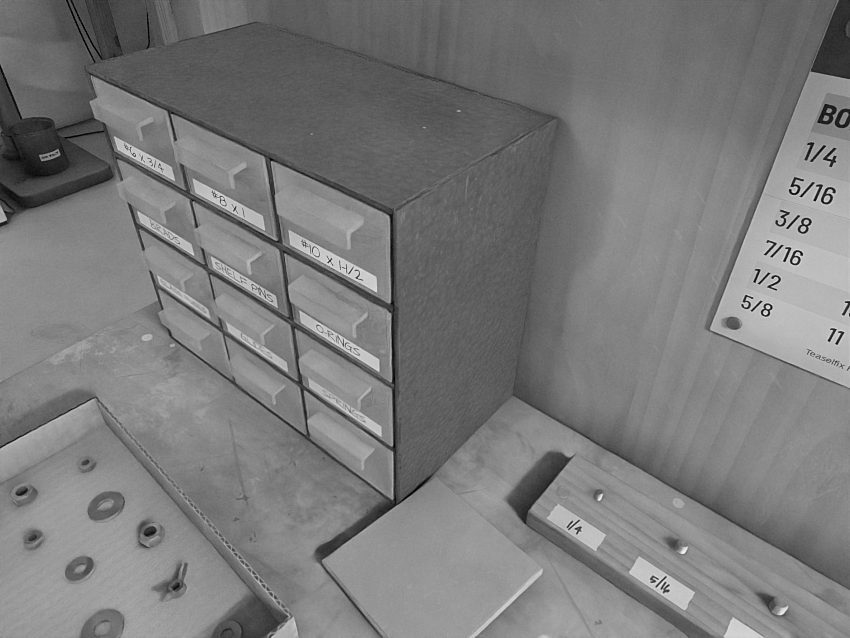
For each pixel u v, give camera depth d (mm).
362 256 385
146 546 457
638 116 385
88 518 473
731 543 476
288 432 543
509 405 573
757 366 417
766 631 408
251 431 543
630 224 424
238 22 579
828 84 316
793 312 382
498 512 490
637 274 440
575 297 485
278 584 442
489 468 521
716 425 461
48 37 2638
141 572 443
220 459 520
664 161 388
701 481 496
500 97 440
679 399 470
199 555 453
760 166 355
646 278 437
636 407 501
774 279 380
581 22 379
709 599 423
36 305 1904
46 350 1760
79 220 2261
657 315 446
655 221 412
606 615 432
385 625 407
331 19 505
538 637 420
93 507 477
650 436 506
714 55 343
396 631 404
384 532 462
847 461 410
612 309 468
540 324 523
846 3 296
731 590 428
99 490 491
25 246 2132
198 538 463
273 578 445
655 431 501
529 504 496
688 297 424
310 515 483
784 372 407
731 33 333
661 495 506
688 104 363
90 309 1896
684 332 439
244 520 479
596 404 527
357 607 431
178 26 3036
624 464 527
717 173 372
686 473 502
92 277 2014
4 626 414
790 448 431
